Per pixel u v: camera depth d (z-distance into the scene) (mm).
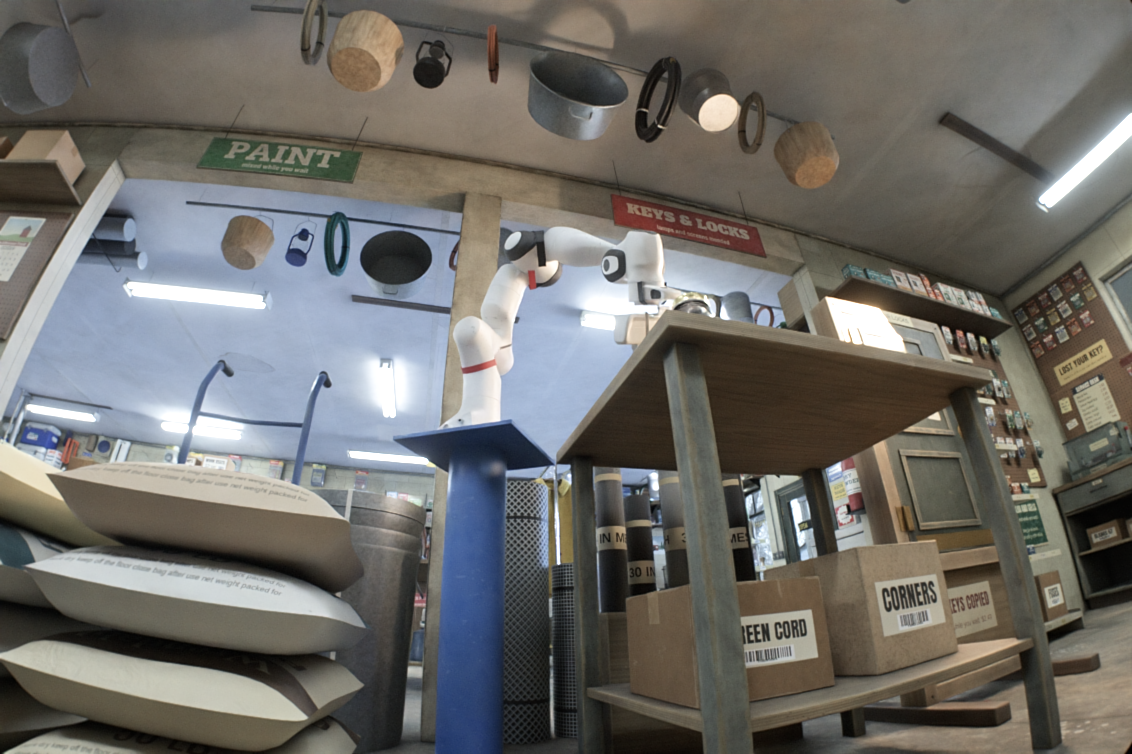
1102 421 2799
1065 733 666
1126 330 2672
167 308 3901
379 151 2627
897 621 823
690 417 771
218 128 2421
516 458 1389
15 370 1658
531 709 1498
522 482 1874
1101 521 2688
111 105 2178
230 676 448
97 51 1885
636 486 8791
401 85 2331
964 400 1008
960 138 2462
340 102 2388
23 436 6016
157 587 449
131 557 474
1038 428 3078
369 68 1710
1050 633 1960
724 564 667
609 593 1406
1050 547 2534
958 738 883
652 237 1156
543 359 4803
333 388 5298
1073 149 2362
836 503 5687
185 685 419
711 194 3004
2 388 1580
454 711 981
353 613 826
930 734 978
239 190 2851
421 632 2845
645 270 1162
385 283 2732
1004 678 1312
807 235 3256
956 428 1651
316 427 6285
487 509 1213
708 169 2831
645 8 2005
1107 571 2533
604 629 1288
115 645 438
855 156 2674
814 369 934
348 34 1615
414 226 3041
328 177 2204
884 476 1439
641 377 954
